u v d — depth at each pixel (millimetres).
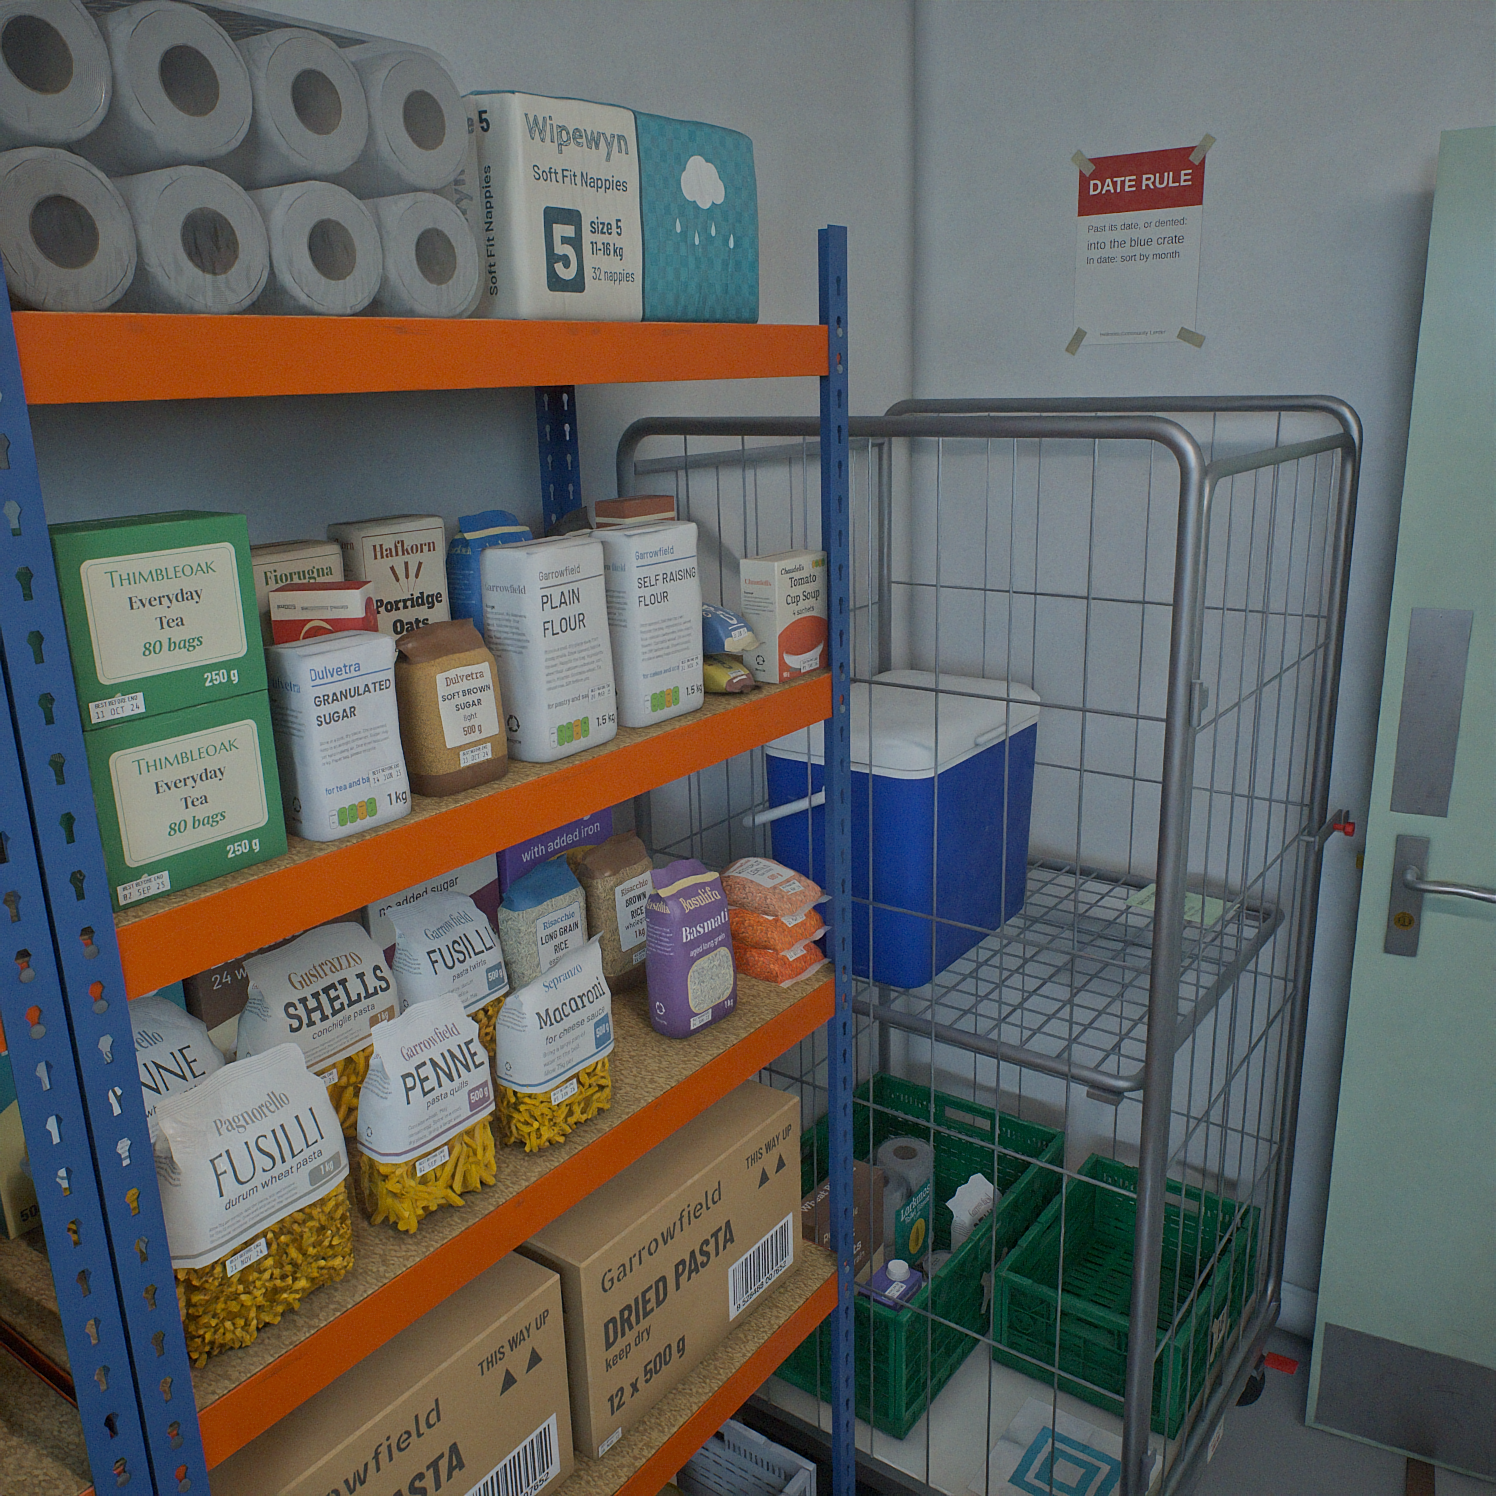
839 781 1556
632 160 1235
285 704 992
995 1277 2108
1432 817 1911
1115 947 2513
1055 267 2277
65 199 841
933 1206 2370
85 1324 874
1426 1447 2155
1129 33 2119
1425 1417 2143
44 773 801
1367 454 2057
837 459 1457
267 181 1015
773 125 2041
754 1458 1862
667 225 1287
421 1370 1230
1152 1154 1561
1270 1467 2172
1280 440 2127
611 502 1568
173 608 882
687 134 1299
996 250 2332
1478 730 1855
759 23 1980
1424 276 1956
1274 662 2214
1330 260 2024
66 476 1251
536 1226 1231
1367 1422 2191
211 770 921
